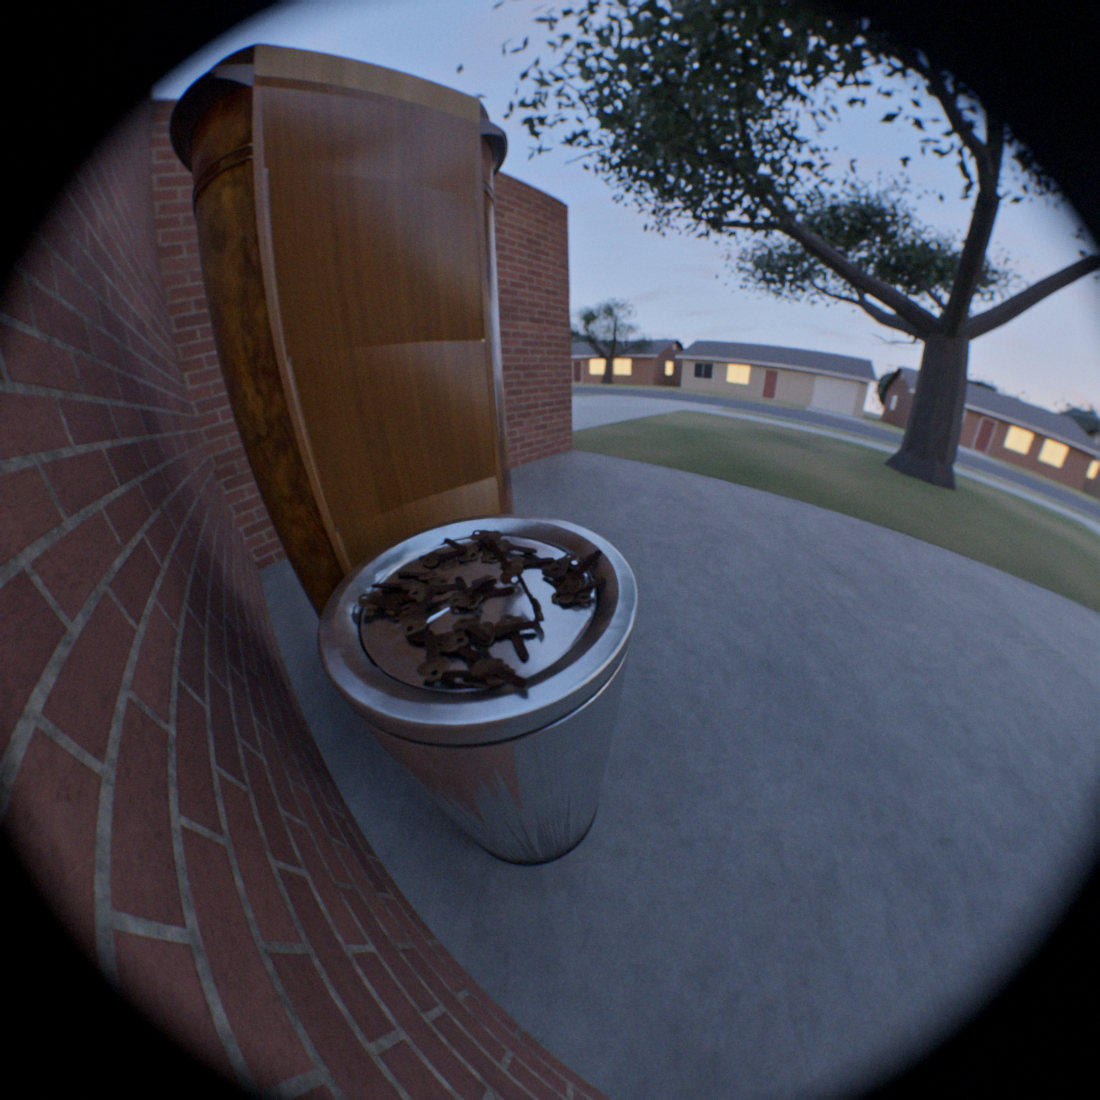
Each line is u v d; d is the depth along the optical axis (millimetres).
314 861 266
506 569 304
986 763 432
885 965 207
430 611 280
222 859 138
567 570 320
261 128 124
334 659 207
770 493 2207
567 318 2587
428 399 431
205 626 391
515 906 421
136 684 160
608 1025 243
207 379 944
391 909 329
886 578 1222
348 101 157
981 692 611
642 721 771
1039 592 947
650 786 622
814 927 313
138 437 325
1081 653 538
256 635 720
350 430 370
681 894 422
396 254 305
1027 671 599
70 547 125
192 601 379
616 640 226
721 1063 164
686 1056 184
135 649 180
